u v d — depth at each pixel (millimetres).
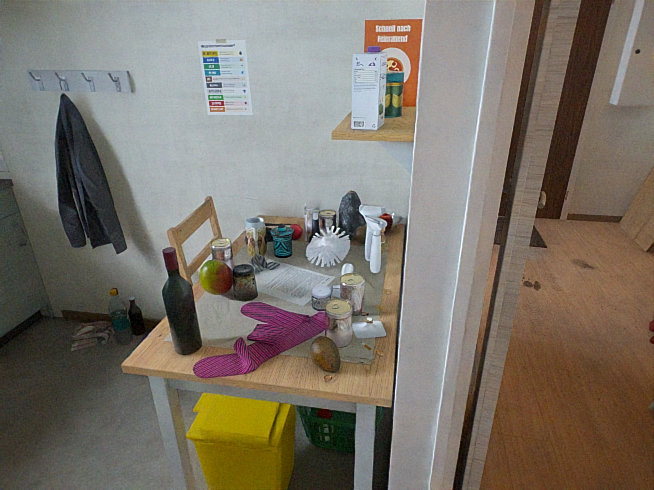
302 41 1773
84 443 1838
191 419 1946
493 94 656
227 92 1914
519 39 631
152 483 1669
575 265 3228
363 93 993
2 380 2186
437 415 951
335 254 1626
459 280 794
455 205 749
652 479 1672
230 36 1816
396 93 1155
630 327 2538
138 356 1177
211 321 1318
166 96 1974
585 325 2557
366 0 1671
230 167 2061
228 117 1961
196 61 1884
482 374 920
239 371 1116
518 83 654
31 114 2136
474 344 859
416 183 745
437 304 836
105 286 2512
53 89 2041
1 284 2315
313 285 1504
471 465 1031
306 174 2007
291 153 1978
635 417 1941
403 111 1278
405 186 1945
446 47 652
